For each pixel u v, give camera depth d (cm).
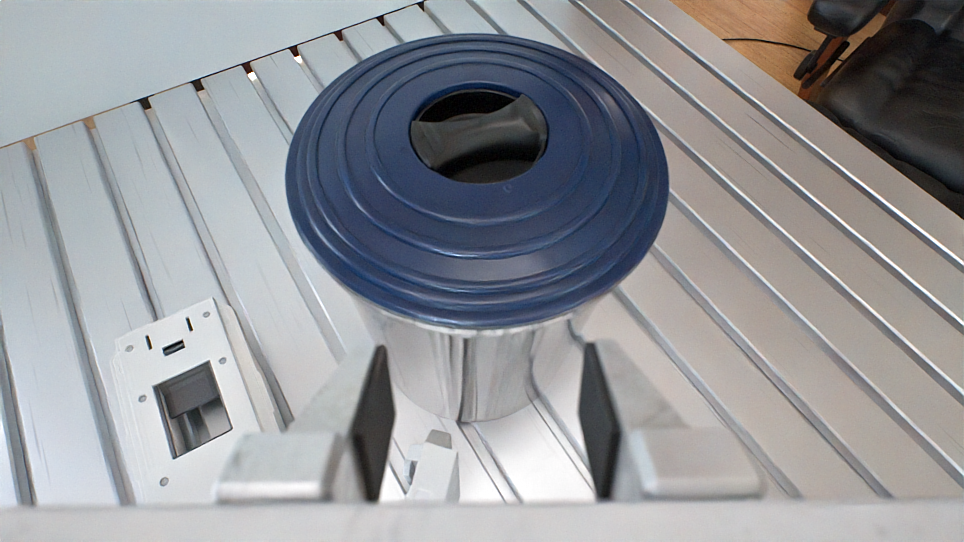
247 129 47.1
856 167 46.2
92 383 35.7
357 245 18.6
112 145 45.8
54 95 44.6
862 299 39.4
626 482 8.0
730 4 180.8
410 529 5.8
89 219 41.7
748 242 41.9
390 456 34.1
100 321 37.3
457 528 5.8
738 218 43.1
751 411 34.9
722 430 7.8
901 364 36.8
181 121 47.4
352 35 54.2
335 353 37.6
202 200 42.9
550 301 18.2
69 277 40.4
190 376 32.8
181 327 34.0
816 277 40.3
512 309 18.0
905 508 5.9
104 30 43.1
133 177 44.0
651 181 20.7
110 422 34.8
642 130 22.2
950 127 87.7
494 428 34.0
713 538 5.6
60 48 42.3
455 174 21.5
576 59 24.5
